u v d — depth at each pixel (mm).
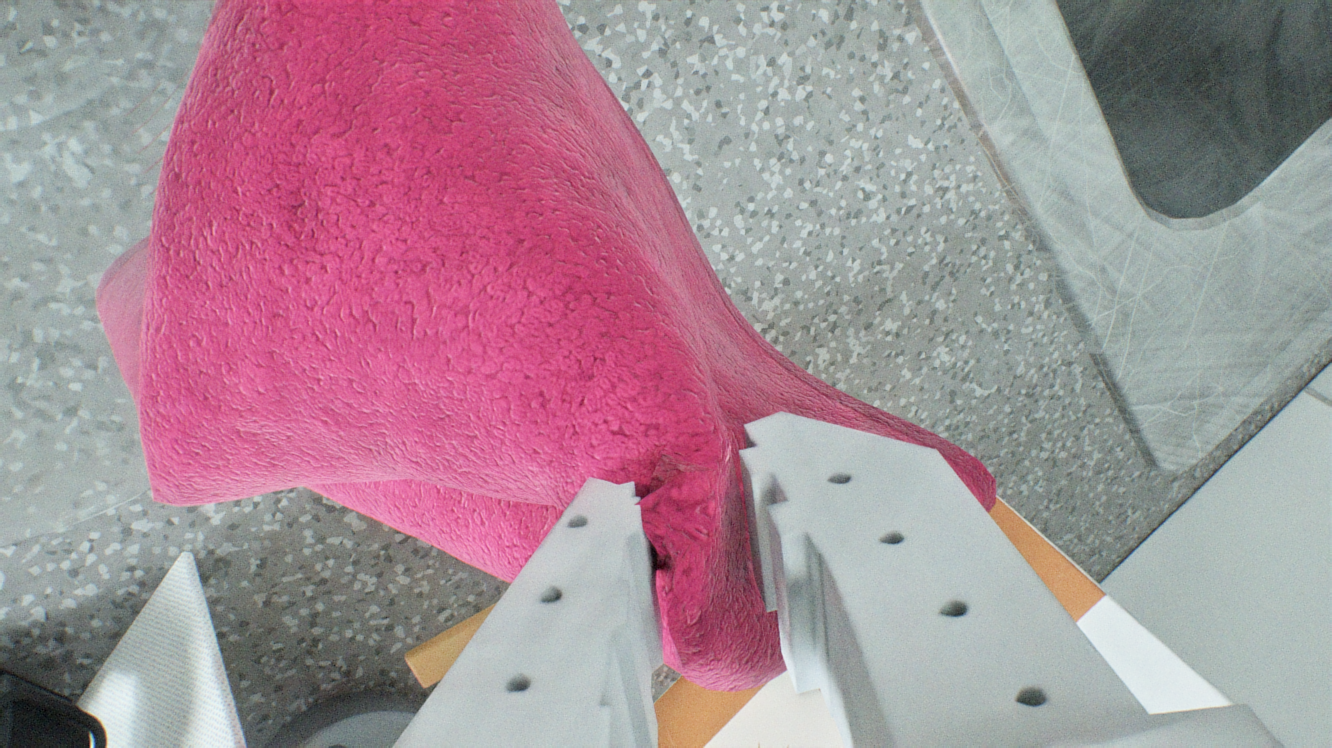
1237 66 438
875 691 78
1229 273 416
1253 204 404
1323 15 430
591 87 136
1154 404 431
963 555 90
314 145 112
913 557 90
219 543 287
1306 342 458
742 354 166
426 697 343
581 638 88
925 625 83
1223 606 446
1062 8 502
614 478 107
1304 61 424
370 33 114
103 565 276
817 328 343
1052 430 417
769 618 116
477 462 116
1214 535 464
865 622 84
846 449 106
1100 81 469
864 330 352
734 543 111
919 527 94
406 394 114
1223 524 464
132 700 271
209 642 259
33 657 279
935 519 94
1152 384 426
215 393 121
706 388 109
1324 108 409
